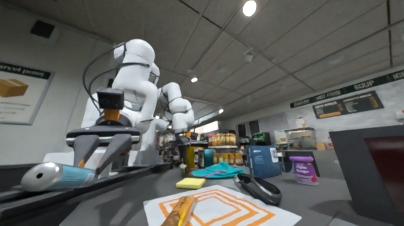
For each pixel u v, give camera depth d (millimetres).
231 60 2148
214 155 2042
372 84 2623
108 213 214
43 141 1119
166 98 678
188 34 1644
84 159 167
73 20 1434
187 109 635
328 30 1636
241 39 1737
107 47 1662
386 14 1453
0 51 1136
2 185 873
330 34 1695
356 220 176
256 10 1375
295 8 1365
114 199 276
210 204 234
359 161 200
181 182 362
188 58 2073
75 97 1318
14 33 1220
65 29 1462
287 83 2969
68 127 1233
